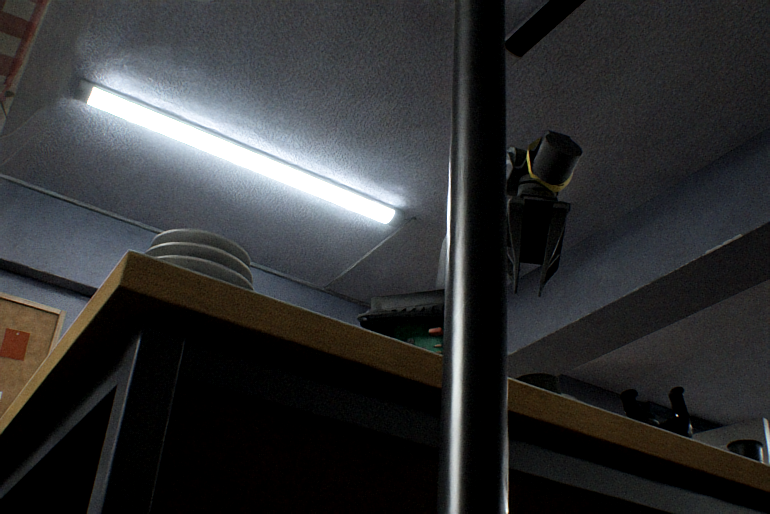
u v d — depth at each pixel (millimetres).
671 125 2830
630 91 2708
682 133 2860
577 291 3369
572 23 2486
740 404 4744
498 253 306
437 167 3109
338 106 2863
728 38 2491
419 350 751
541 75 2675
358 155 3080
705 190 2957
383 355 728
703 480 913
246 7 2518
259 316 679
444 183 3188
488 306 293
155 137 3067
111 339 706
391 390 758
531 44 2507
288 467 966
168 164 3200
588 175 3089
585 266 3378
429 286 3849
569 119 2840
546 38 2543
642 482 882
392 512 1098
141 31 2627
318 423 724
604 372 4500
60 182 3345
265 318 681
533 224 1189
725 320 3937
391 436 741
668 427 1058
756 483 927
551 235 1164
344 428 731
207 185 3299
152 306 650
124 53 2713
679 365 4371
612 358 4352
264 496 1074
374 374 731
